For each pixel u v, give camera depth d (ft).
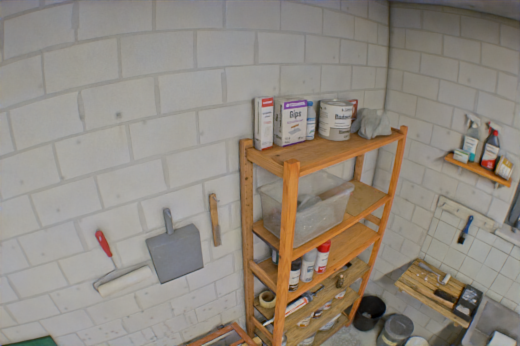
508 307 3.616
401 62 5.085
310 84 4.177
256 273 4.378
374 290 7.160
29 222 2.298
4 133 1.877
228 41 3.132
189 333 4.500
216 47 3.072
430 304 4.387
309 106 3.953
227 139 3.635
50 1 1.724
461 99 4.210
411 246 5.922
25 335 2.405
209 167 3.611
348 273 5.727
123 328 3.547
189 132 3.268
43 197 2.361
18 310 2.311
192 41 2.870
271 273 4.596
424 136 5.129
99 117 2.542
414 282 5.029
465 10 3.473
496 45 3.220
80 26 2.054
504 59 3.176
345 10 4.085
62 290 2.749
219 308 4.731
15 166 2.055
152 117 2.924
